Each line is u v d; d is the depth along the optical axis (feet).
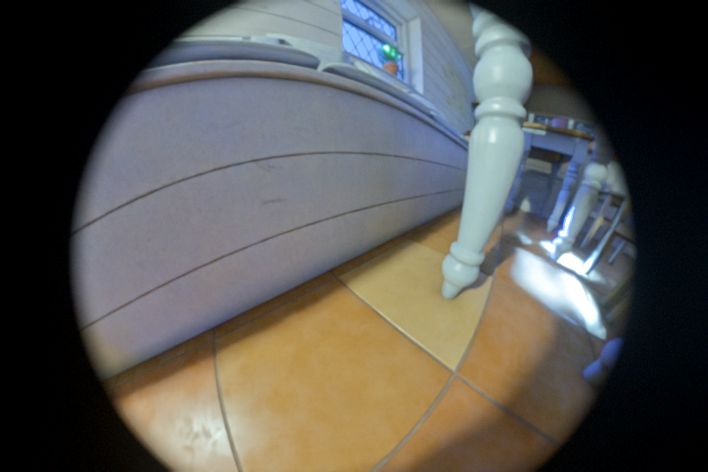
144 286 0.411
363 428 0.411
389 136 1.078
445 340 0.726
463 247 0.751
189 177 0.443
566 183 1.411
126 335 0.333
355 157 0.992
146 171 0.284
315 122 0.699
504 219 2.627
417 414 0.436
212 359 0.607
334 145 0.851
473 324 0.775
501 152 0.384
